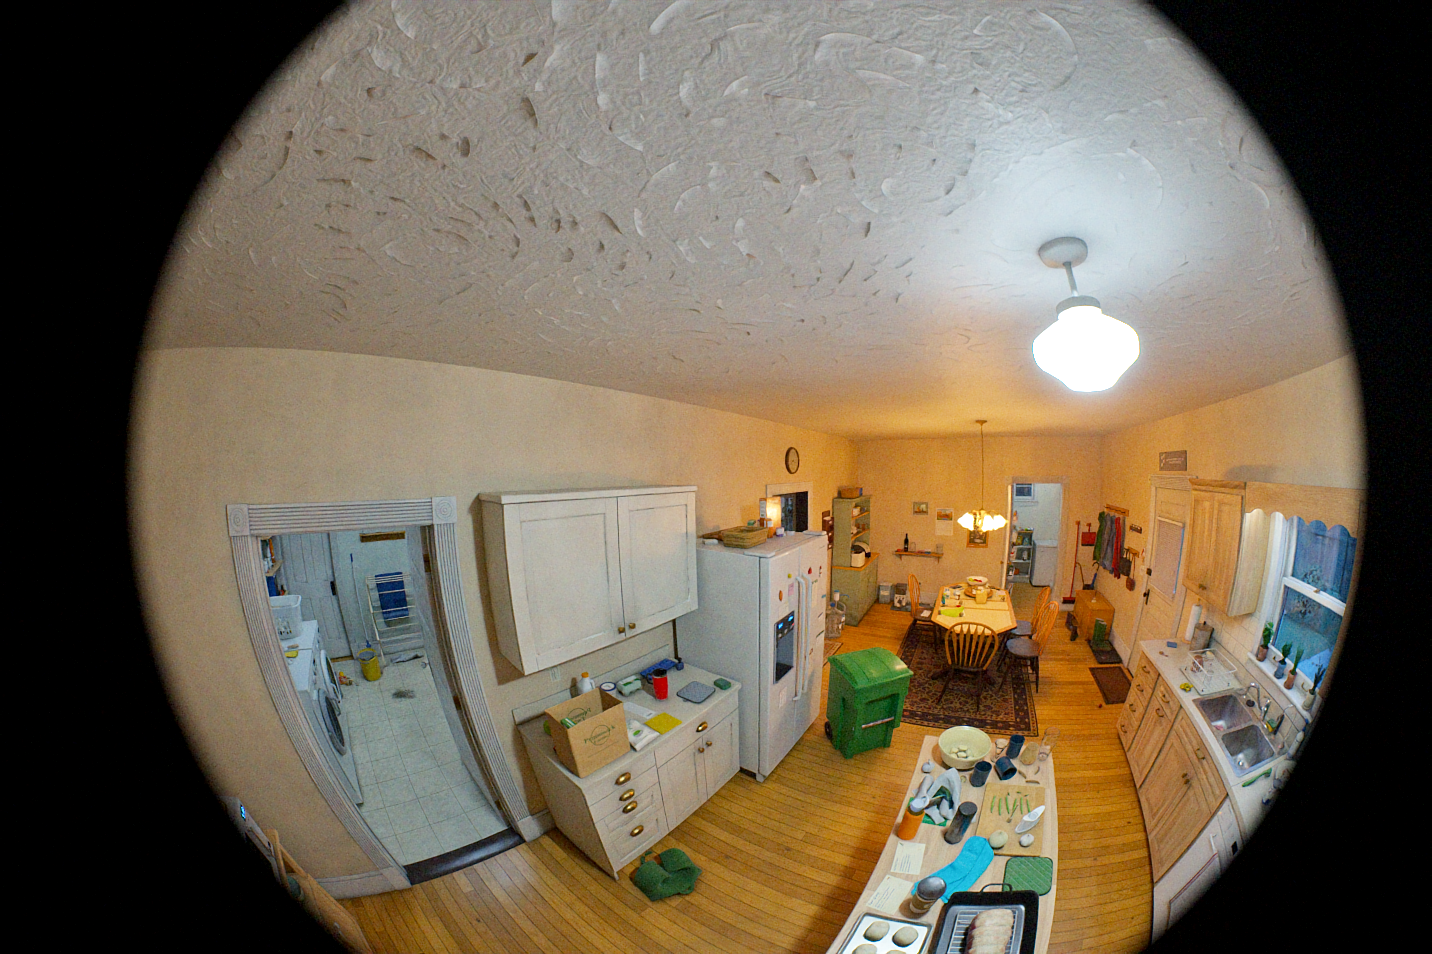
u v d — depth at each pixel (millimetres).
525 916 724
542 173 434
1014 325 1029
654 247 726
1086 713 2042
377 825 798
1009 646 2994
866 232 661
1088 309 512
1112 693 2122
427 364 1232
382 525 1061
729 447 3172
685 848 1499
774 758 2173
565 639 1515
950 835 782
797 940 819
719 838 1600
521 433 1667
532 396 1711
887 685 2308
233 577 402
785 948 771
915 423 3794
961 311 995
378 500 1052
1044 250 566
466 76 189
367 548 2934
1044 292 765
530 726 1493
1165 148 149
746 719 2182
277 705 432
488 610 1474
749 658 2163
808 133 403
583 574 1627
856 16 185
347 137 158
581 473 1978
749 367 1770
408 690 2437
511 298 866
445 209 439
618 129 375
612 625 1753
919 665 3694
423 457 1245
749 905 1078
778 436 3905
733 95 331
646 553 1969
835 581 5196
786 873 1307
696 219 633
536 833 1354
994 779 1036
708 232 681
